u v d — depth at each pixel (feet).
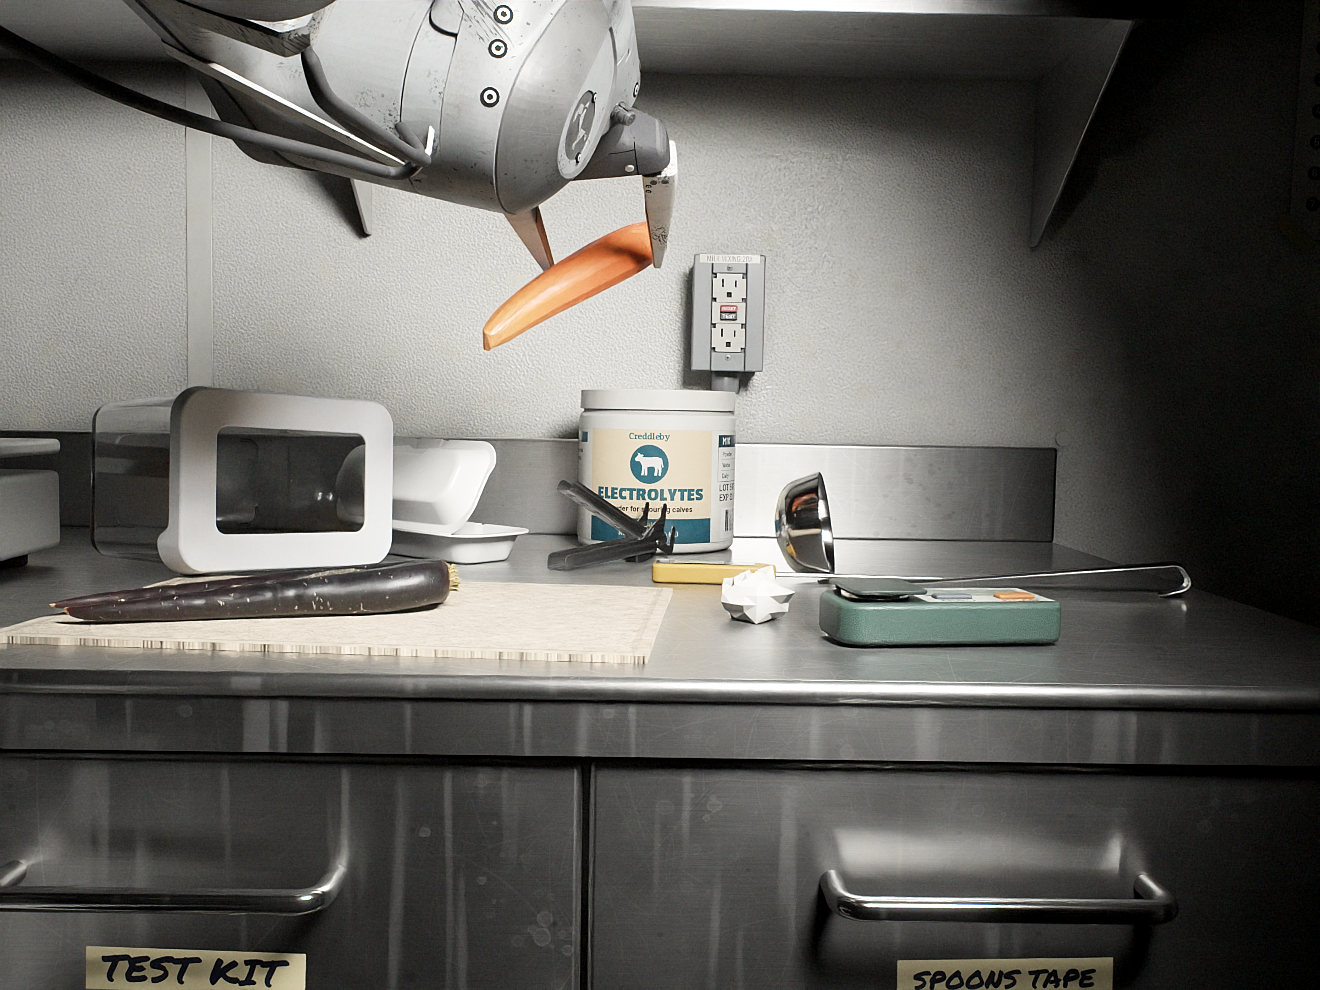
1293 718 2.004
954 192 4.214
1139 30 4.186
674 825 2.029
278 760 2.013
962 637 2.273
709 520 3.707
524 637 2.237
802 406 4.256
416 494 3.327
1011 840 2.038
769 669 2.062
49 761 2.007
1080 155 4.212
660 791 2.024
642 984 2.046
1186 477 4.292
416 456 3.407
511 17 1.743
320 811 2.019
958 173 4.210
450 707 1.984
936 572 3.375
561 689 1.968
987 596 2.353
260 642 2.147
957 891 2.043
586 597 2.715
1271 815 2.041
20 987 2.032
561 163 1.864
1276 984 2.061
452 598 2.667
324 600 2.376
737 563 3.092
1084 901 1.926
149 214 4.181
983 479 4.207
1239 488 4.297
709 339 4.038
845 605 2.258
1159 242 4.236
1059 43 3.743
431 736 1.986
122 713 1.977
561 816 2.025
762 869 2.036
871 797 2.030
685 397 3.640
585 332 4.229
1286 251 4.244
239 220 4.187
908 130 4.198
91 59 4.107
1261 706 1.989
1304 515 4.306
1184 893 2.048
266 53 1.765
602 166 2.461
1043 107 4.098
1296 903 2.052
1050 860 2.041
